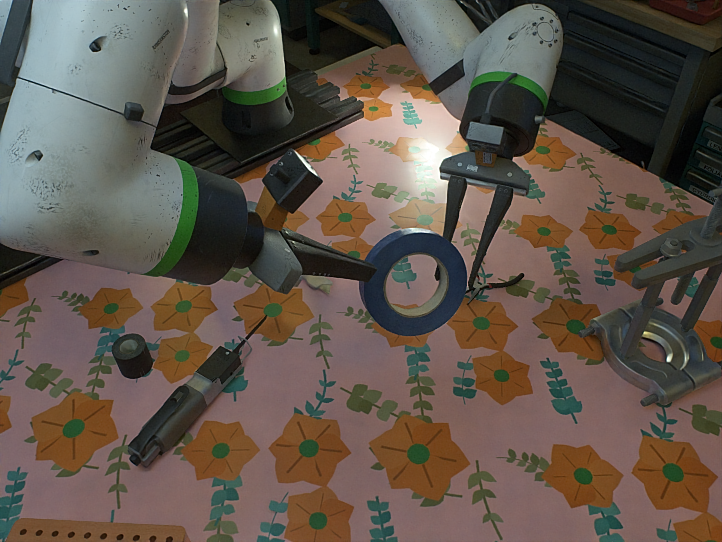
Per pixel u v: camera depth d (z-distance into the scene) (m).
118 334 1.070
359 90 1.599
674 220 1.246
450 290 0.799
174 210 0.521
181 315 1.097
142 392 0.989
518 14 0.860
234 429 0.942
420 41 0.975
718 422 0.936
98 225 0.486
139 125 0.487
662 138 2.042
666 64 1.945
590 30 2.089
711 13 1.770
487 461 0.900
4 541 0.830
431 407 0.963
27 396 0.987
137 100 0.478
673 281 1.133
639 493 0.863
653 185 1.322
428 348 1.040
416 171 1.366
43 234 0.472
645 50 1.952
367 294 0.773
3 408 0.972
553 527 0.834
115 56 0.458
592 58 2.132
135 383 1.001
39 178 0.458
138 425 0.949
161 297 1.126
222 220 0.554
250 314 1.096
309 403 0.971
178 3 0.481
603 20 2.037
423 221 1.254
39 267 1.170
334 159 1.400
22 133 0.458
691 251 0.834
